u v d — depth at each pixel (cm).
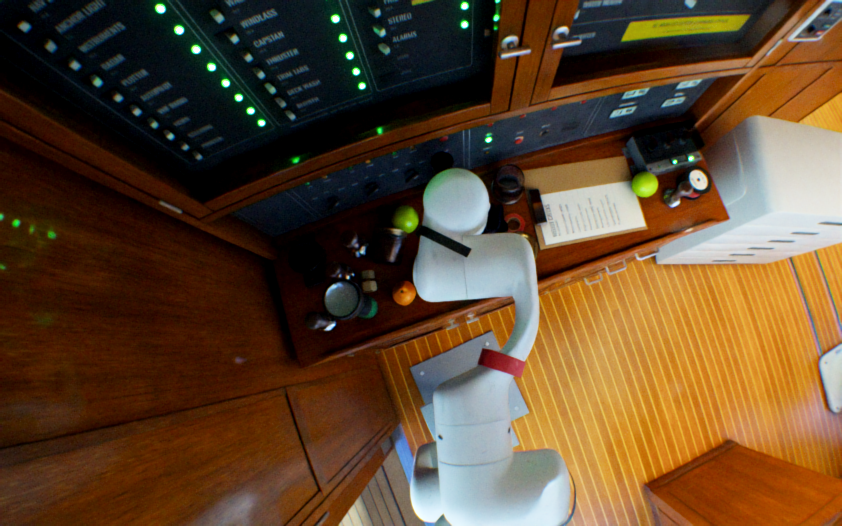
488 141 80.5
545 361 179.5
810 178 105.5
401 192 90.3
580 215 94.7
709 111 88.6
